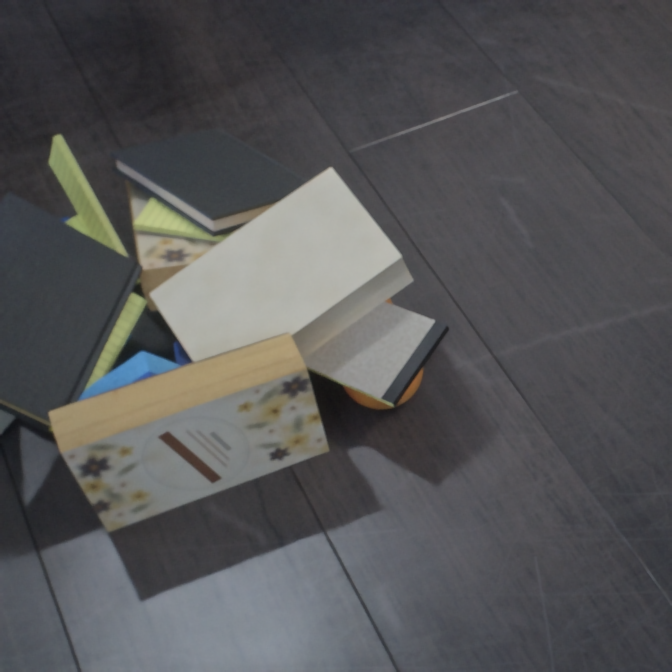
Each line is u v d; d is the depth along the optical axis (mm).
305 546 903
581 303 1061
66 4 1355
